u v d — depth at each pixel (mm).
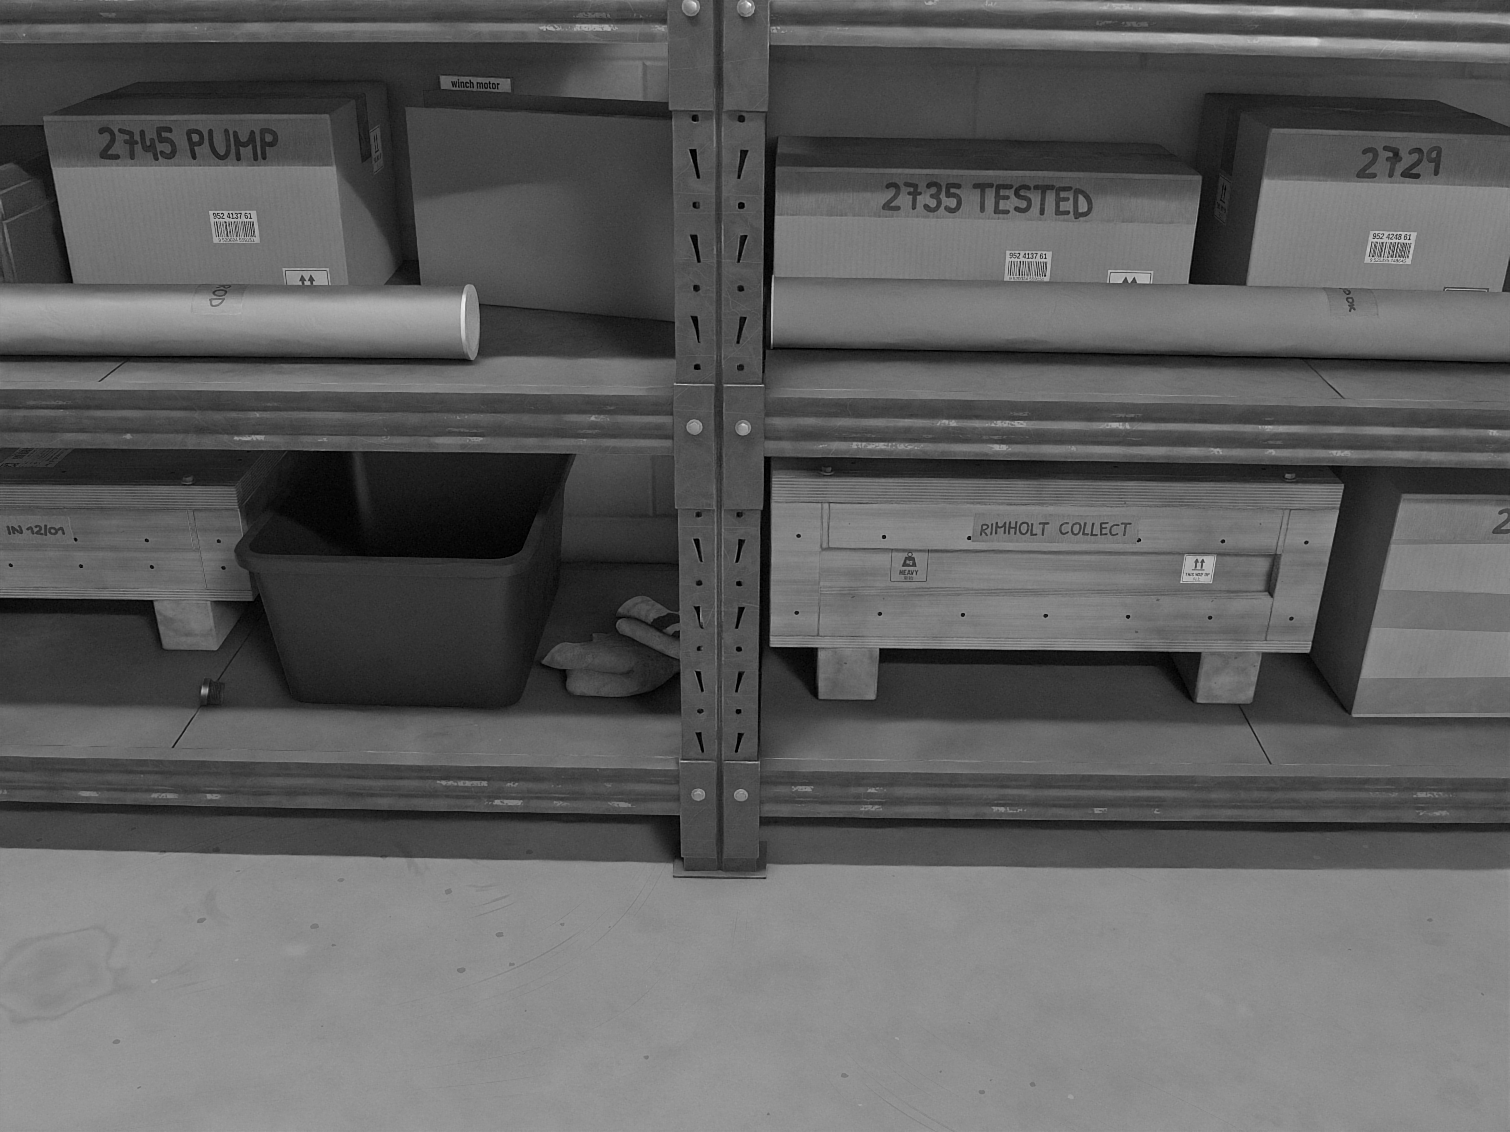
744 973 1454
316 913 1526
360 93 1583
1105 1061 1349
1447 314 1432
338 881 1575
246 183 1484
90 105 1510
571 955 1474
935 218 1554
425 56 1707
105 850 1616
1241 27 1200
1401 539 1542
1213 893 1574
